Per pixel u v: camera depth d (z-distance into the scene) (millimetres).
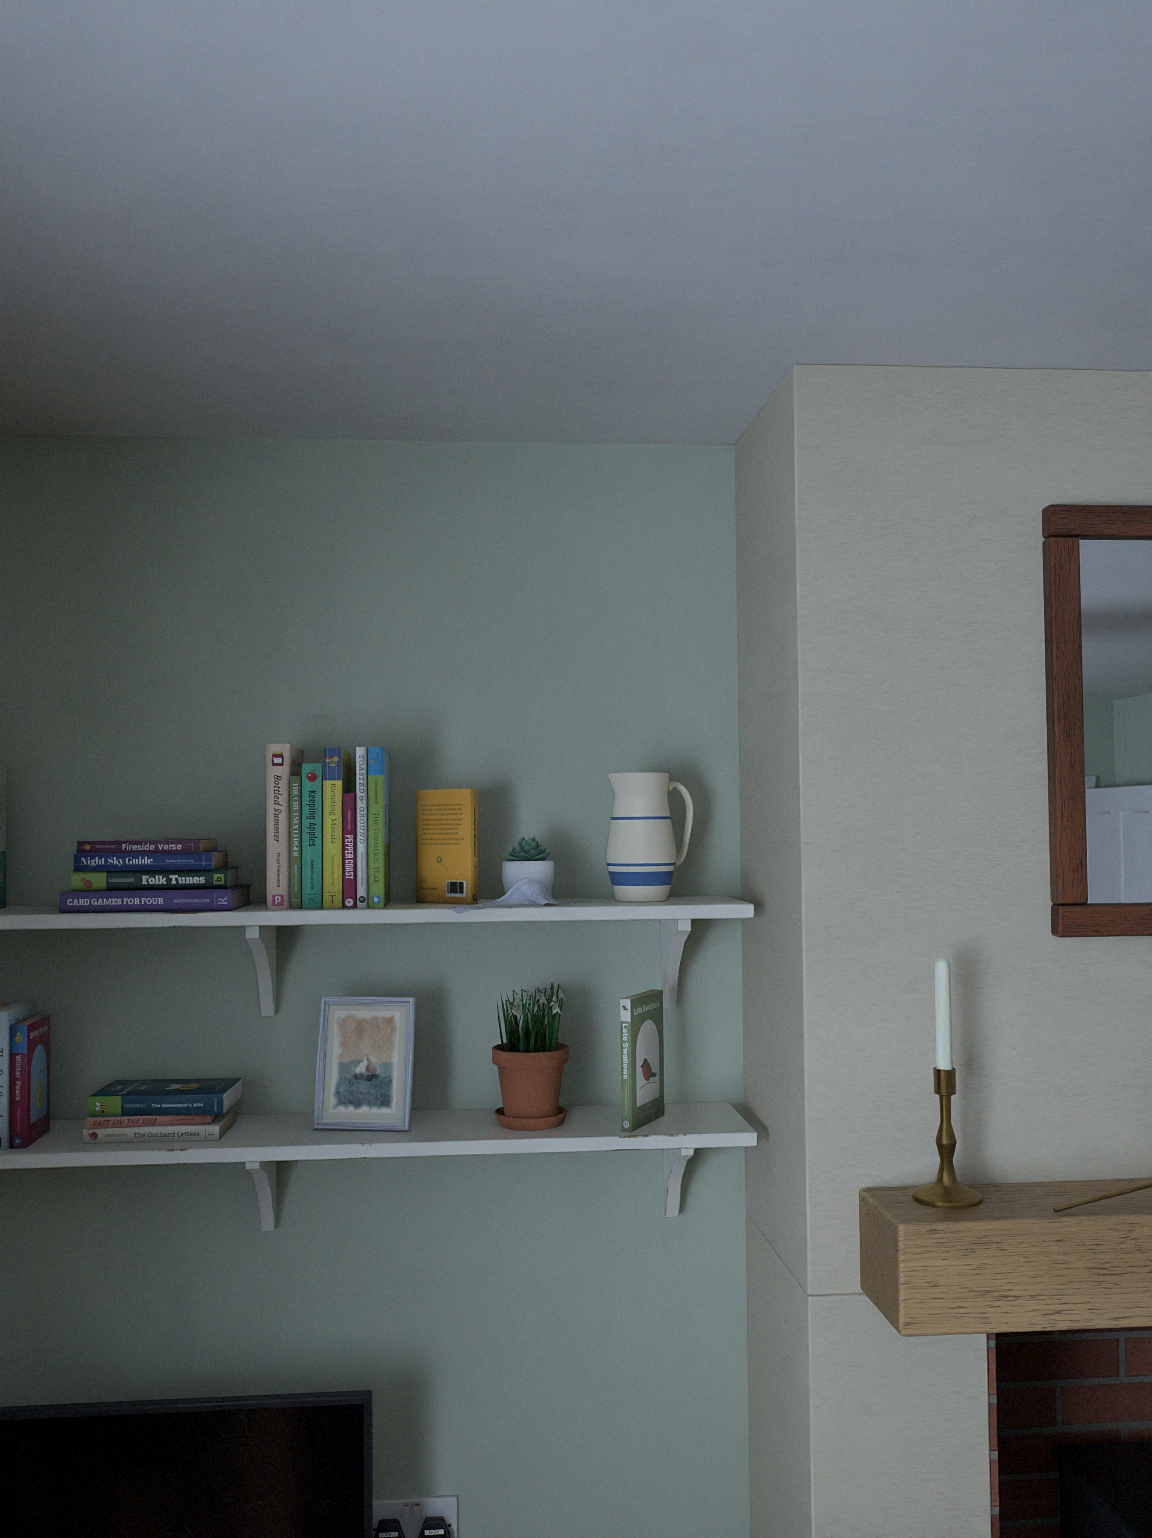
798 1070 1828
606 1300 2158
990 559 1844
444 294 1584
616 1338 2157
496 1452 2134
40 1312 2083
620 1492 2148
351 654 2162
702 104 1171
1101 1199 1681
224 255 1470
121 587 2135
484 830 2170
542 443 2202
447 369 1845
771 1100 1989
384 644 2168
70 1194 2093
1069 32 1069
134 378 1870
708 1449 2162
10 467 2128
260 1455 1911
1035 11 1040
